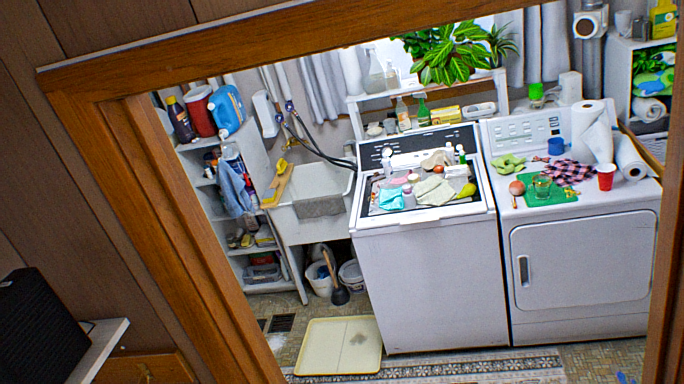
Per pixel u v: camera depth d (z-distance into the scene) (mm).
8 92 667
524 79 2826
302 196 3311
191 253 835
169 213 790
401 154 2631
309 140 3277
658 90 2309
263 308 3333
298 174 3230
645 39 2289
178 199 803
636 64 2362
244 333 957
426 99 3010
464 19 550
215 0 568
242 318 959
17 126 697
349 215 2812
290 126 3236
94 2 585
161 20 588
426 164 2474
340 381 2631
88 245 810
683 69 616
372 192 2373
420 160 2592
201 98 2775
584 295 2268
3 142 715
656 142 2544
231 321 935
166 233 779
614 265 2155
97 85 634
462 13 537
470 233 2162
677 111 674
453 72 2575
